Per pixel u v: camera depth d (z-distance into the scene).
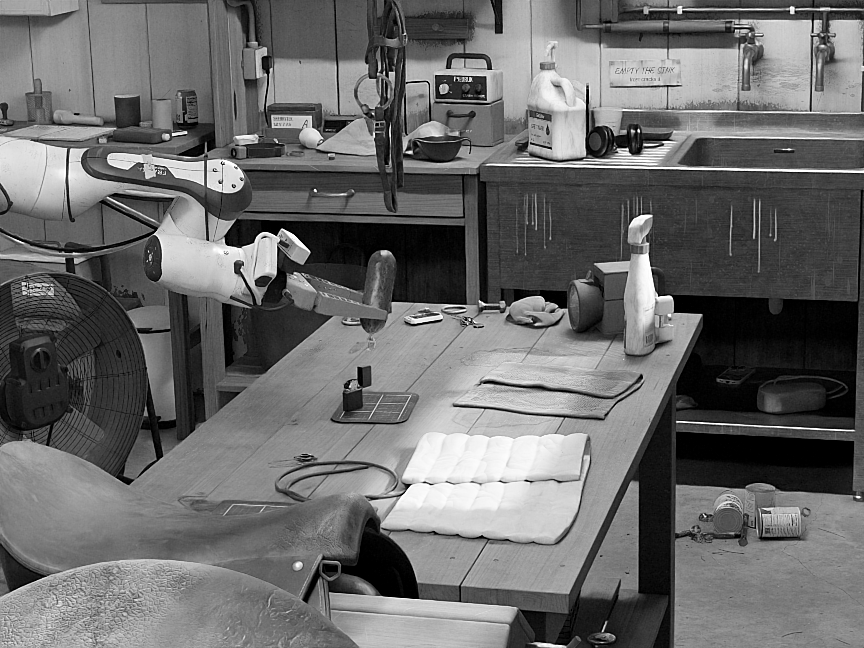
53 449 2.377
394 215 5.307
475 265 5.268
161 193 2.988
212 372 5.550
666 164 5.040
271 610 0.602
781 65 5.469
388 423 3.232
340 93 5.818
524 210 5.124
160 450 5.010
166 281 2.880
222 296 2.923
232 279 2.907
